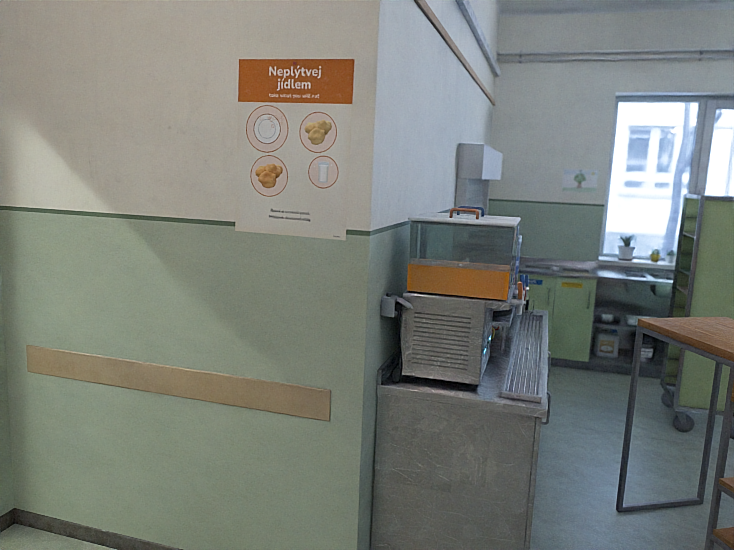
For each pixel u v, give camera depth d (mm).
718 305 3836
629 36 5224
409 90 2404
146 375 2380
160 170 2238
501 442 2184
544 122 5523
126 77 2224
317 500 2241
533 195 5642
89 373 2461
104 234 2351
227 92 2115
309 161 2061
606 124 5375
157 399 2388
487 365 2582
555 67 5431
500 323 2750
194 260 2250
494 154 4414
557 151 5526
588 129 5424
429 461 2276
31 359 2541
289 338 2180
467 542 2277
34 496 2656
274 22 2029
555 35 5394
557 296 5173
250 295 2202
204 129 2161
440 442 2252
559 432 3924
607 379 5023
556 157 5536
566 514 2961
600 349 5281
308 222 2093
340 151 2024
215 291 2242
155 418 2404
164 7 2139
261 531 2333
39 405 2573
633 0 5003
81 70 2276
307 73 2020
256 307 2201
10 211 2470
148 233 2292
